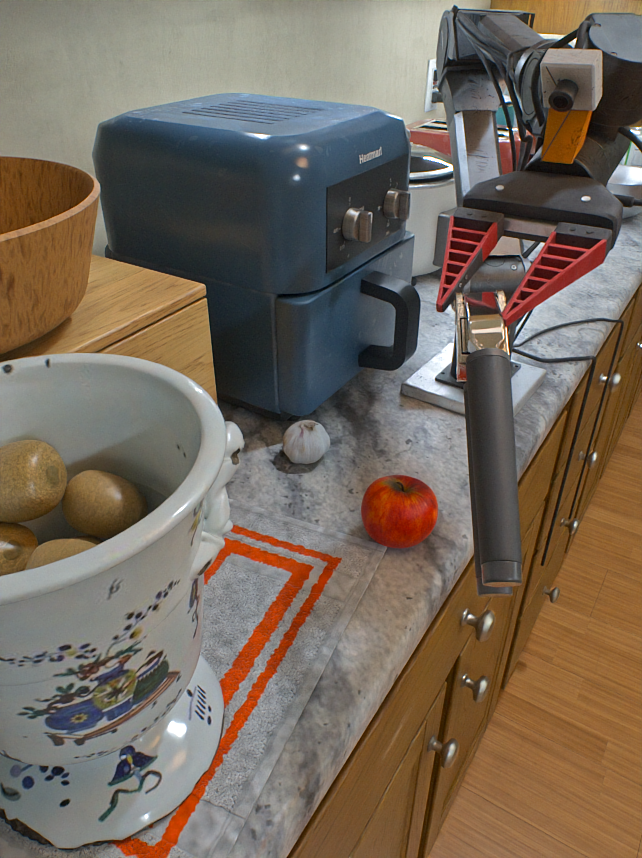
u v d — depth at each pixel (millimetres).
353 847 621
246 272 686
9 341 487
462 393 816
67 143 858
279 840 415
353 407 819
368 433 773
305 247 660
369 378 878
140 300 613
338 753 463
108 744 362
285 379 730
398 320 759
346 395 842
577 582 1806
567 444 1047
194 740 441
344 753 470
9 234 436
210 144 647
